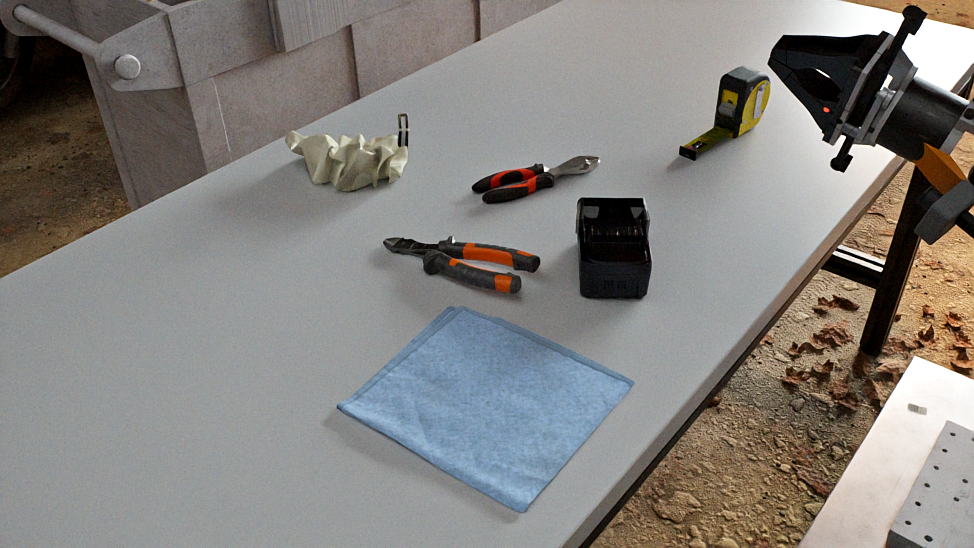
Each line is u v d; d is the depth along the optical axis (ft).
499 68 4.615
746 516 5.162
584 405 2.573
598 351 2.785
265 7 4.605
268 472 2.416
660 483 5.379
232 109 4.736
